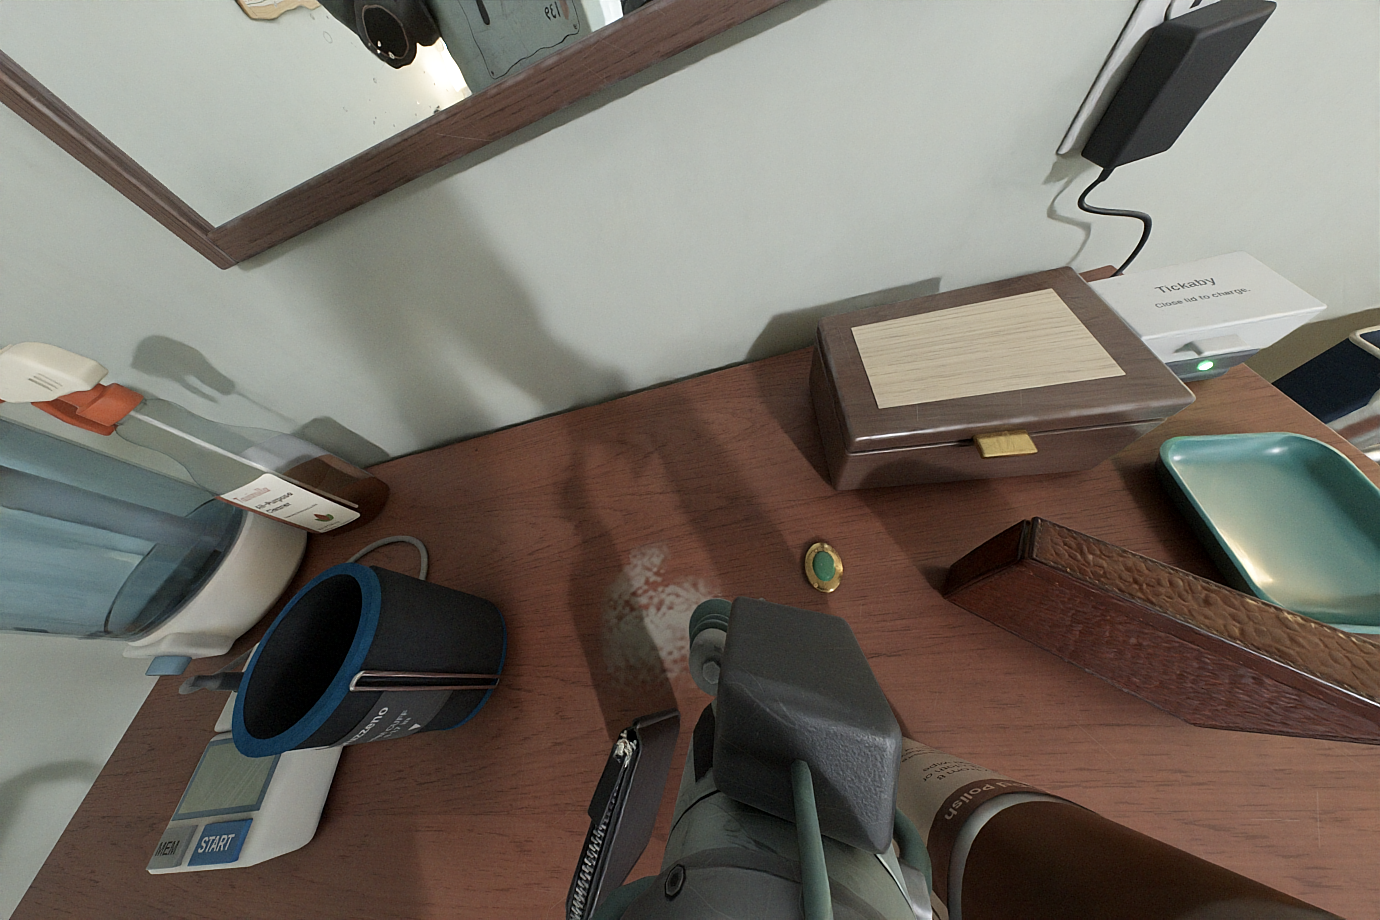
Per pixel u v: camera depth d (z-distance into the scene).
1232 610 0.142
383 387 0.438
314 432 0.498
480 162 0.263
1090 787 0.190
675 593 0.306
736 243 0.324
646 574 0.322
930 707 0.223
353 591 0.264
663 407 0.421
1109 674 0.199
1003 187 0.301
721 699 0.060
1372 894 0.153
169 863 0.260
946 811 0.105
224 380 0.413
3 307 0.327
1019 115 0.262
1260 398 0.254
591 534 0.362
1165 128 0.241
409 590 0.252
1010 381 0.227
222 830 0.261
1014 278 0.267
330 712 0.197
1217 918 0.050
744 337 0.412
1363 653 0.128
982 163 0.285
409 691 0.236
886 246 0.335
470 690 0.287
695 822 0.063
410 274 0.327
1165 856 0.063
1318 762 0.173
